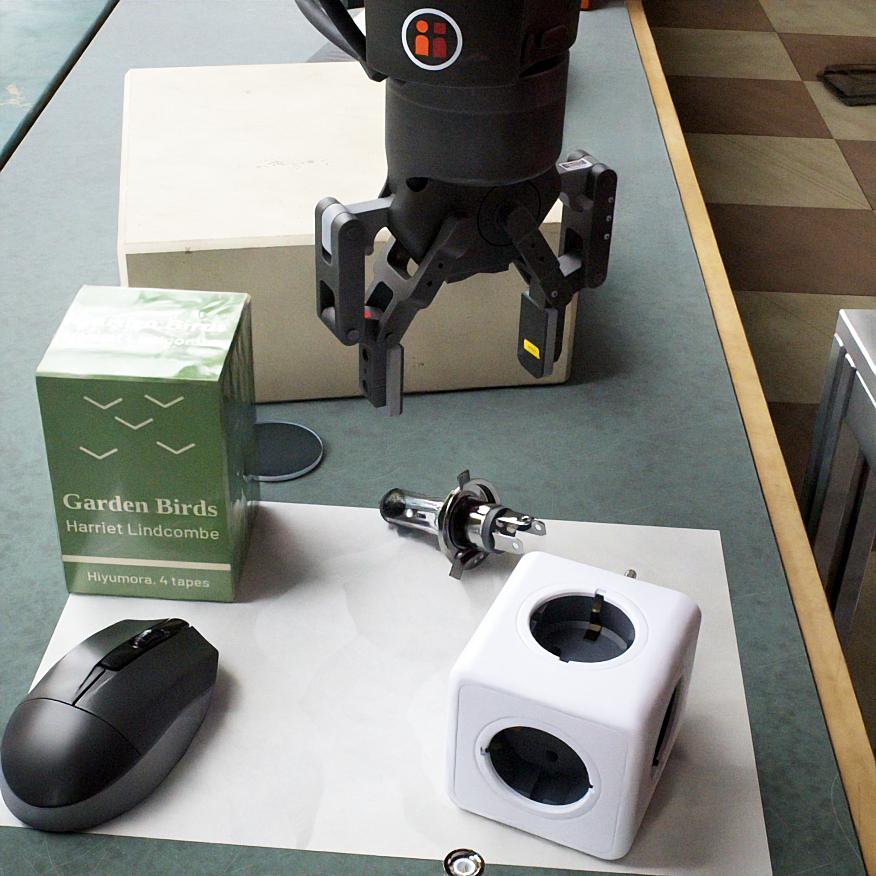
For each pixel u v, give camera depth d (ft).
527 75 1.810
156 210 2.419
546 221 2.426
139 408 1.894
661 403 2.568
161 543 2.021
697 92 8.991
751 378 2.668
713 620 2.080
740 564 2.191
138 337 1.955
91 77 3.859
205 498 1.972
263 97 2.870
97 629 2.025
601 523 2.266
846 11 10.527
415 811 1.766
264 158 2.615
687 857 1.717
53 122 3.586
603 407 2.551
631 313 2.843
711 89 9.044
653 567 2.178
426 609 2.082
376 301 2.065
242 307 2.036
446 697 1.933
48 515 2.243
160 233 2.347
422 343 2.500
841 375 2.789
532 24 1.737
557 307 2.151
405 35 1.687
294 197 2.477
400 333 2.033
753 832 1.752
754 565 2.190
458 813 1.765
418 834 1.736
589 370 2.656
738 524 2.276
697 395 2.594
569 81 3.934
